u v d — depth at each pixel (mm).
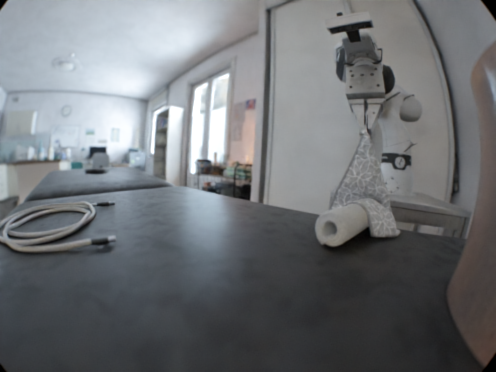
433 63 457
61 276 77
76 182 464
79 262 104
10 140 1440
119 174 719
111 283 95
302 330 76
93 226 185
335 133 996
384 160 468
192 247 177
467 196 383
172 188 561
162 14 1344
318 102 1042
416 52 520
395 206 330
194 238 200
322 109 1031
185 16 1471
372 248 174
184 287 112
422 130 638
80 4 578
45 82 1713
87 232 164
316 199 1121
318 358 55
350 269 138
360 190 268
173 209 316
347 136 947
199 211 317
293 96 1157
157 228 218
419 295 76
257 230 239
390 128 426
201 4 1283
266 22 1187
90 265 106
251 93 2057
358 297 98
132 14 1178
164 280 116
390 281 107
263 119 1329
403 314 66
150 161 4484
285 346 66
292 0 969
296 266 150
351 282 118
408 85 639
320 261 157
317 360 54
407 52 567
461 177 455
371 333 61
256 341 70
